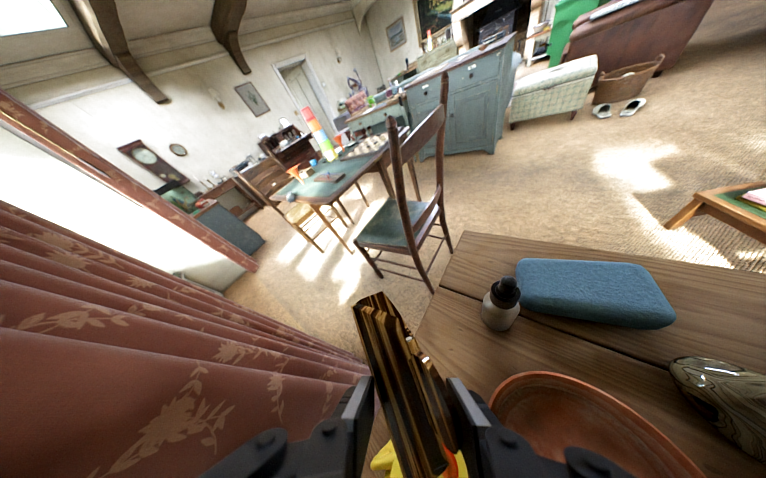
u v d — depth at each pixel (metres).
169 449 0.164
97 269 0.228
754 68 1.256
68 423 0.122
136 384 0.148
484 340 0.187
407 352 0.084
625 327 0.154
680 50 1.467
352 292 1.291
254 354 0.288
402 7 4.532
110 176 1.212
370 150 1.046
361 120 2.385
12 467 0.107
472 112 1.645
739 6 1.928
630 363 0.141
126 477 0.144
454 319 0.212
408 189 1.995
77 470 0.125
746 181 0.820
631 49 1.575
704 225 0.772
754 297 0.138
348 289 1.326
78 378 0.126
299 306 1.405
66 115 2.220
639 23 1.473
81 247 0.247
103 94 2.373
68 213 1.234
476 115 1.647
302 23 3.937
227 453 0.203
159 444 0.158
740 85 1.203
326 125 5.375
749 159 0.877
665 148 1.099
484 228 1.221
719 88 1.256
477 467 0.054
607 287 0.152
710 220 0.775
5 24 1.629
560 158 1.397
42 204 1.159
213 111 3.193
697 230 0.770
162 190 1.941
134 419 0.147
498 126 1.705
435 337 0.207
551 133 1.669
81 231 1.286
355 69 4.817
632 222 0.890
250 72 3.449
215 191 3.202
